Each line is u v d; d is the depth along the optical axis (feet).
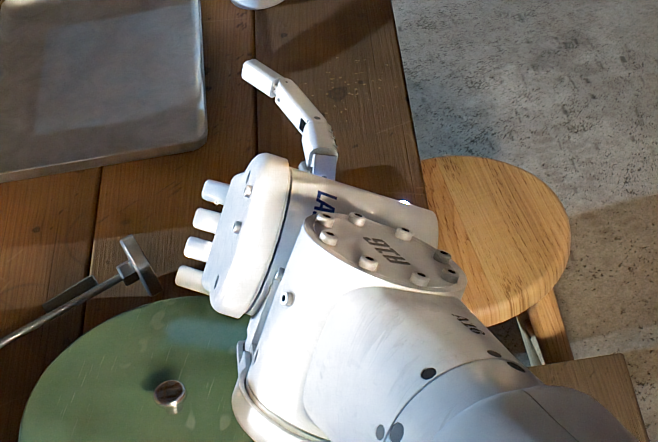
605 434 1.494
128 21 4.485
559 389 1.581
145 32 4.413
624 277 6.518
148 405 2.710
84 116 4.069
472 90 7.969
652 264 6.560
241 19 4.417
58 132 4.020
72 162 3.828
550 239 4.791
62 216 3.709
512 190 5.046
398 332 1.728
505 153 7.444
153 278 3.306
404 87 3.978
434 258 1.980
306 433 1.860
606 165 7.229
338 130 3.853
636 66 7.920
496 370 1.637
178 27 4.409
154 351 2.838
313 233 1.909
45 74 4.292
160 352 2.833
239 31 4.359
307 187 2.146
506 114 7.731
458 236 4.892
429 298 1.814
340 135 3.832
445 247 4.854
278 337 1.895
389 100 3.935
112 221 3.662
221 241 2.277
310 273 1.867
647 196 6.974
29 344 3.309
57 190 3.809
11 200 3.800
